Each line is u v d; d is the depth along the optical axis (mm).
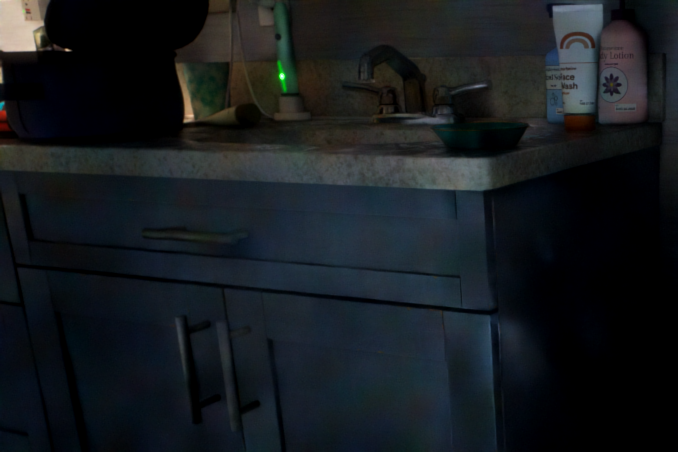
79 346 1219
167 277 1108
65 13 1095
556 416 1123
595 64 1181
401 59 1340
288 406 1099
